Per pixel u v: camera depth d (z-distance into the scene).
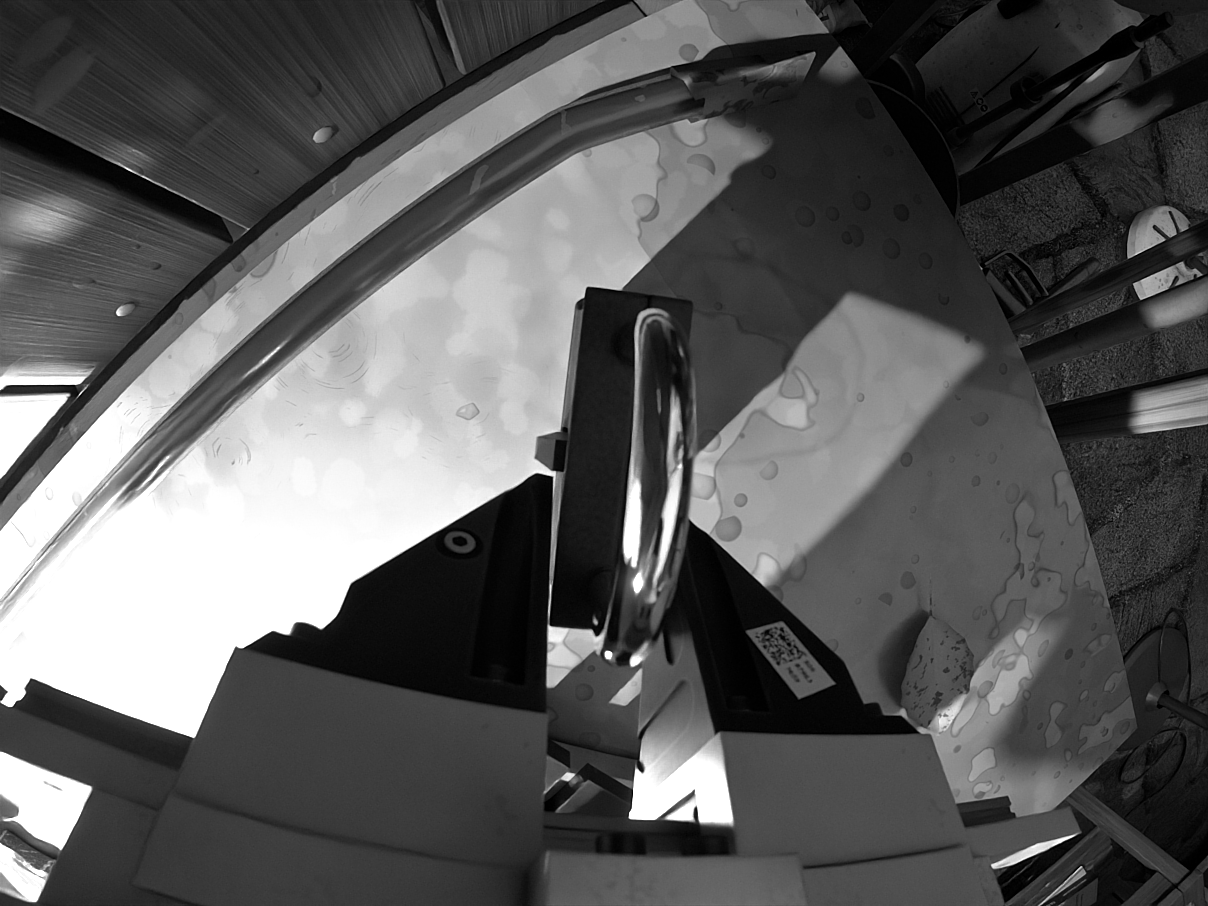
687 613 0.096
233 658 0.059
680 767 0.081
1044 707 0.220
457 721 0.063
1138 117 0.426
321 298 0.164
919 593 0.206
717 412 0.193
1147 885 0.809
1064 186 1.020
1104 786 1.218
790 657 0.092
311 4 0.102
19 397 0.140
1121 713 0.227
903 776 0.072
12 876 0.190
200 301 0.202
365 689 0.062
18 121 0.079
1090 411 0.237
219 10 0.086
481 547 0.095
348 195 0.176
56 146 0.089
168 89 0.095
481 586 0.087
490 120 0.177
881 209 0.190
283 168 0.154
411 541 0.189
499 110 0.177
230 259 0.202
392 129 0.202
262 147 0.138
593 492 0.102
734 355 0.191
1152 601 1.157
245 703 0.055
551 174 0.180
